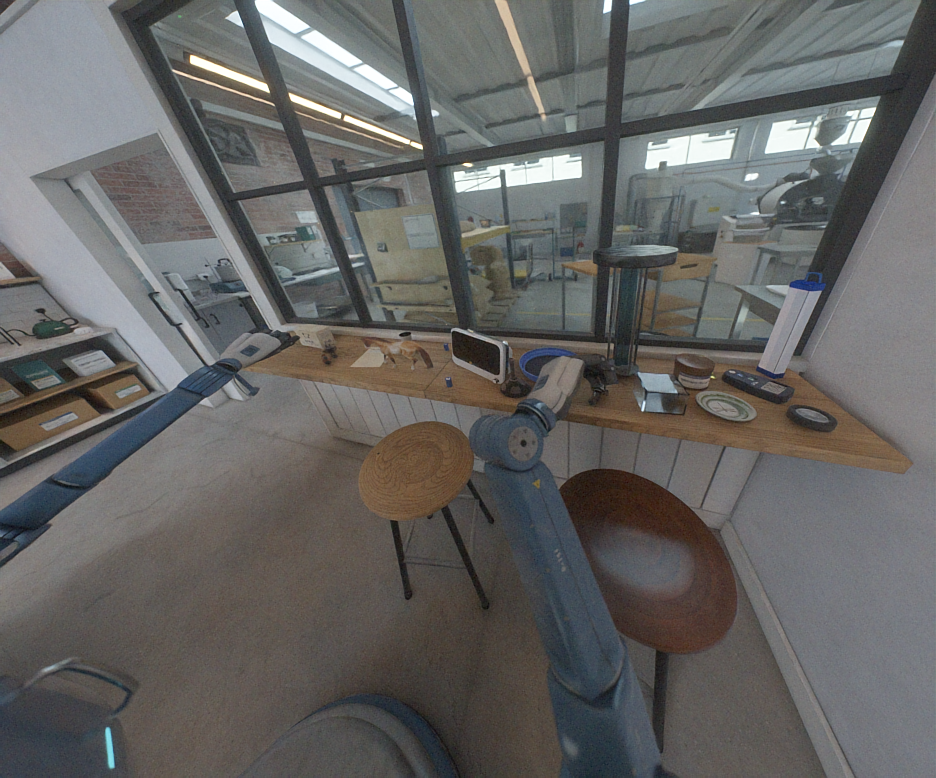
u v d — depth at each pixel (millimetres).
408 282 2469
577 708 274
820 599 641
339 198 4795
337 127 4488
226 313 2609
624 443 1002
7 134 1274
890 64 4273
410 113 4343
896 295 499
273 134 3551
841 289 603
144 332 1855
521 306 3759
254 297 1279
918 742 457
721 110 546
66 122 1111
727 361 740
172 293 1759
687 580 496
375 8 2273
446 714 716
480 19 2472
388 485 728
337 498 1316
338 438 1693
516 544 333
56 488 546
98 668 255
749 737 649
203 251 2902
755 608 837
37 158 1290
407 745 587
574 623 290
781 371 660
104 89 969
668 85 4293
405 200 6303
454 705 728
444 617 890
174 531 1234
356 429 1583
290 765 548
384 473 765
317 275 3482
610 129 611
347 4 2171
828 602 621
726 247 3765
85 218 1543
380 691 760
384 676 785
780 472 771
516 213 7512
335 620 906
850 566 573
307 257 4003
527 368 804
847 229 569
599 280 776
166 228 2641
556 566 308
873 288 538
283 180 3681
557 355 853
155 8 810
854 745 559
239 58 2735
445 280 2434
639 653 784
